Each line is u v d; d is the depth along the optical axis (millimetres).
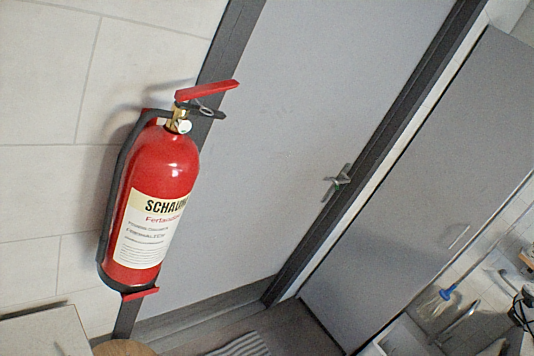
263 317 2051
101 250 667
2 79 452
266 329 1986
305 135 1211
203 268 1413
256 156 1118
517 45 1280
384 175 1796
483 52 1386
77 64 515
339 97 1182
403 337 2037
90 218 750
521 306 936
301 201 1552
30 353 704
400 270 1741
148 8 526
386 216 1789
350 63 1088
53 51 477
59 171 621
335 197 1708
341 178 1637
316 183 1523
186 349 1661
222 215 1229
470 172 1472
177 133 595
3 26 408
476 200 1457
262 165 1173
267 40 823
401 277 1738
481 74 1403
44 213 659
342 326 2014
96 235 797
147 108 653
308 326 2142
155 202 603
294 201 1508
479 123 1429
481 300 1817
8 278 701
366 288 1890
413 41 1232
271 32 813
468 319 1871
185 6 563
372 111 1400
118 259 681
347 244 1970
